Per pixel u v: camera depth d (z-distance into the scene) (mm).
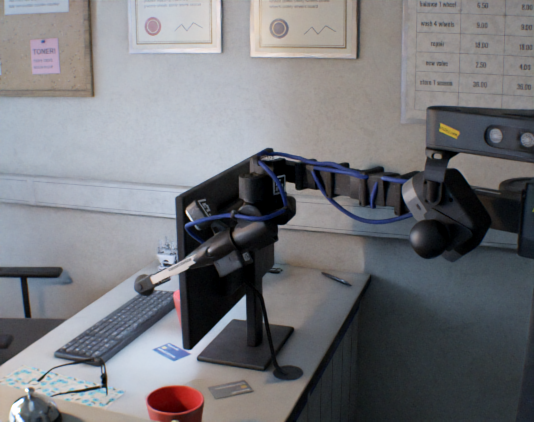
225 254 1166
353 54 2003
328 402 1873
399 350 2198
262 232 1138
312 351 1660
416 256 2105
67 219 2483
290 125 2130
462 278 2075
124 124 2312
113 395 1454
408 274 2127
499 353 2094
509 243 1956
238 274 1572
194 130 2236
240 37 2111
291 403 1431
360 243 2152
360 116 2055
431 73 1945
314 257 2212
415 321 2157
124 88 2279
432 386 2192
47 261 2561
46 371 1549
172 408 1317
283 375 1546
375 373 2244
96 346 1629
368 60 2006
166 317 1853
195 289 1421
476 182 1993
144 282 1235
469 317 2098
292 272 2180
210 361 1599
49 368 1565
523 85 1871
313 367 1583
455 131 832
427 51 1933
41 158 2456
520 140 780
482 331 2095
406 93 1982
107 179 2386
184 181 2292
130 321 1770
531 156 773
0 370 1546
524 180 1043
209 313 1500
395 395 2241
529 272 2005
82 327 1786
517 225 917
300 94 2096
